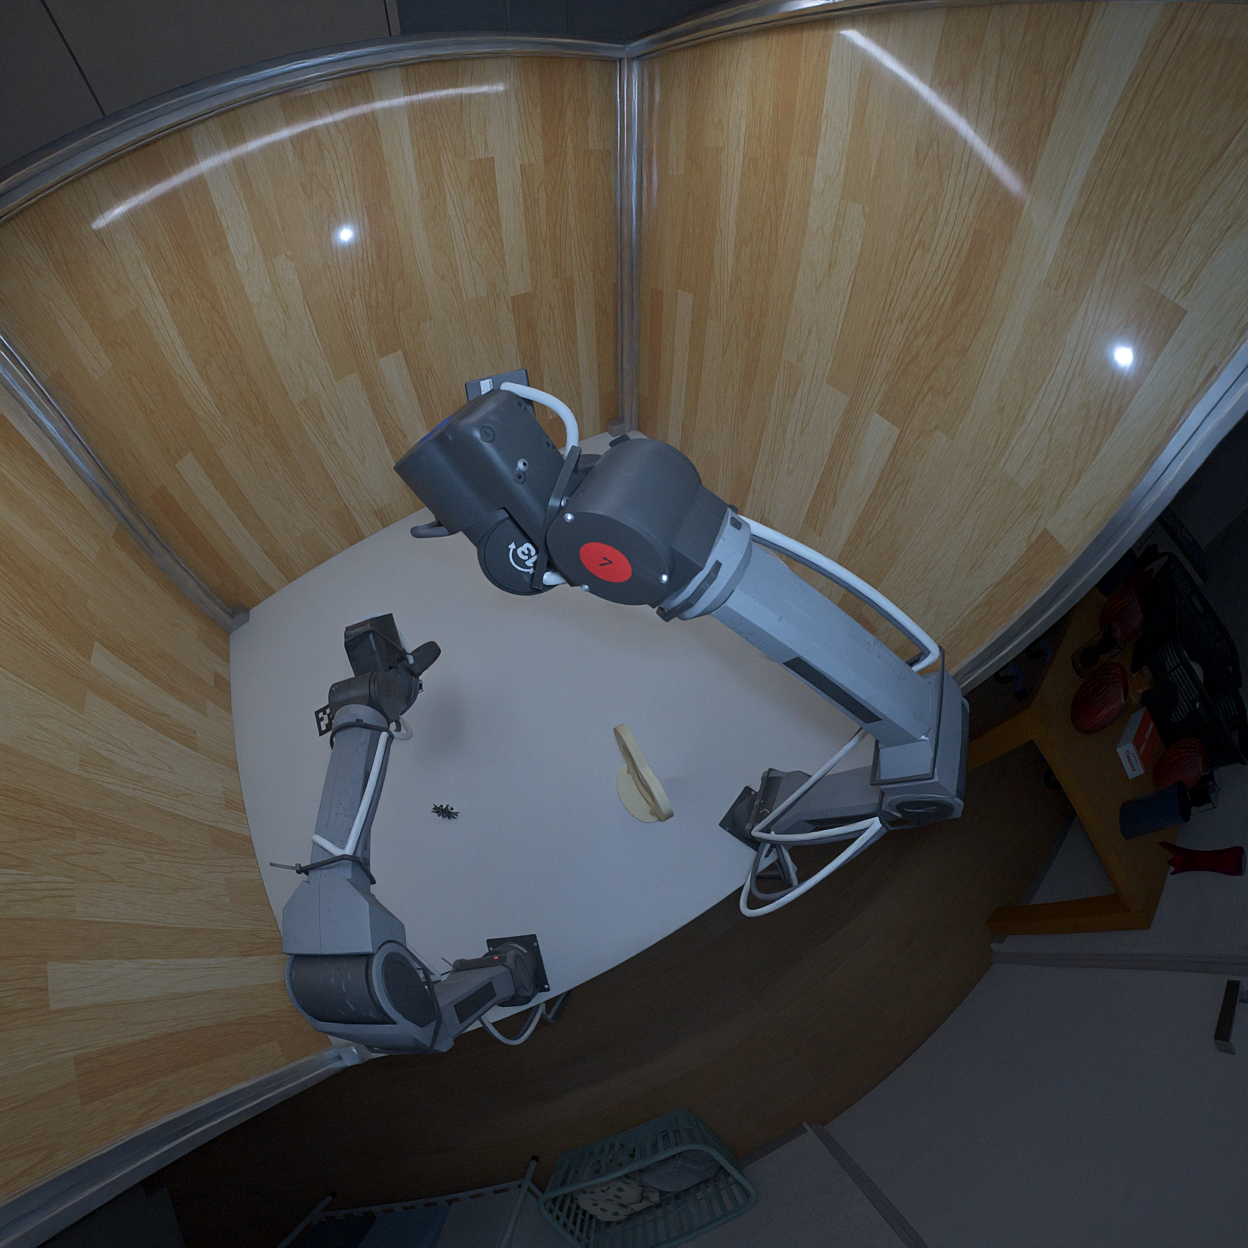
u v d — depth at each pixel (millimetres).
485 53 214
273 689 710
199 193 173
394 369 670
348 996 152
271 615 808
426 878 554
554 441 1051
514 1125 737
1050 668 812
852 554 696
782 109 256
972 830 1271
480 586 841
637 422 1101
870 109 184
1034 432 311
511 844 592
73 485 268
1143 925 384
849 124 220
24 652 159
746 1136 708
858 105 189
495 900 545
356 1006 151
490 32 178
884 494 573
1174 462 150
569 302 759
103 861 190
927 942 1061
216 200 200
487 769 653
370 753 317
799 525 784
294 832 565
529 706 712
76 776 200
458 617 803
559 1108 797
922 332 371
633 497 161
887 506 579
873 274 372
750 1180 522
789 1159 555
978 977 928
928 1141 383
